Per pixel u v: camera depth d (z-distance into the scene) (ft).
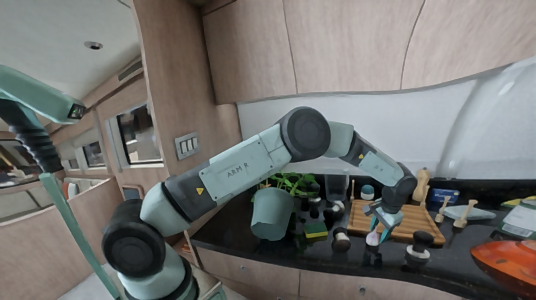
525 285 1.322
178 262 1.252
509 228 1.687
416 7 1.552
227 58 2.615
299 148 1.094
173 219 1.014
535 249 1.343
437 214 1.943
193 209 1.038
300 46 2.121
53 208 4.921
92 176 8.234
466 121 2.167
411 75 1.708
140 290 0.988
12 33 2.482
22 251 4.450
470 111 2.126
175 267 1.173
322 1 1.783
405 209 2.219
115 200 7.132
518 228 1.653
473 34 1.510
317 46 2.029
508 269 1.376
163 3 1.879
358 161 1.276
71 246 5.387
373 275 1.621
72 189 9.035
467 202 2.187
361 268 1.662
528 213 1.603
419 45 1.611
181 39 2.226
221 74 2.768
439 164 2.440
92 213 6.183
